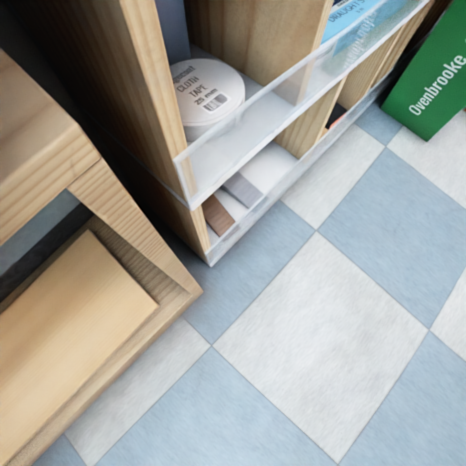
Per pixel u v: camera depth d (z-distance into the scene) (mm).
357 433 410
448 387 431
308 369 448
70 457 398
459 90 483
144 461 397
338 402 428
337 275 503
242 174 535
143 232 163
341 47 310
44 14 149
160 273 445
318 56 287
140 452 402
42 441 357
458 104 501
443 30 439
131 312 408
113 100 177
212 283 499
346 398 430
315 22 193
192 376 445
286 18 208
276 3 204
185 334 469
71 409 372
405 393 430
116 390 435
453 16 419
